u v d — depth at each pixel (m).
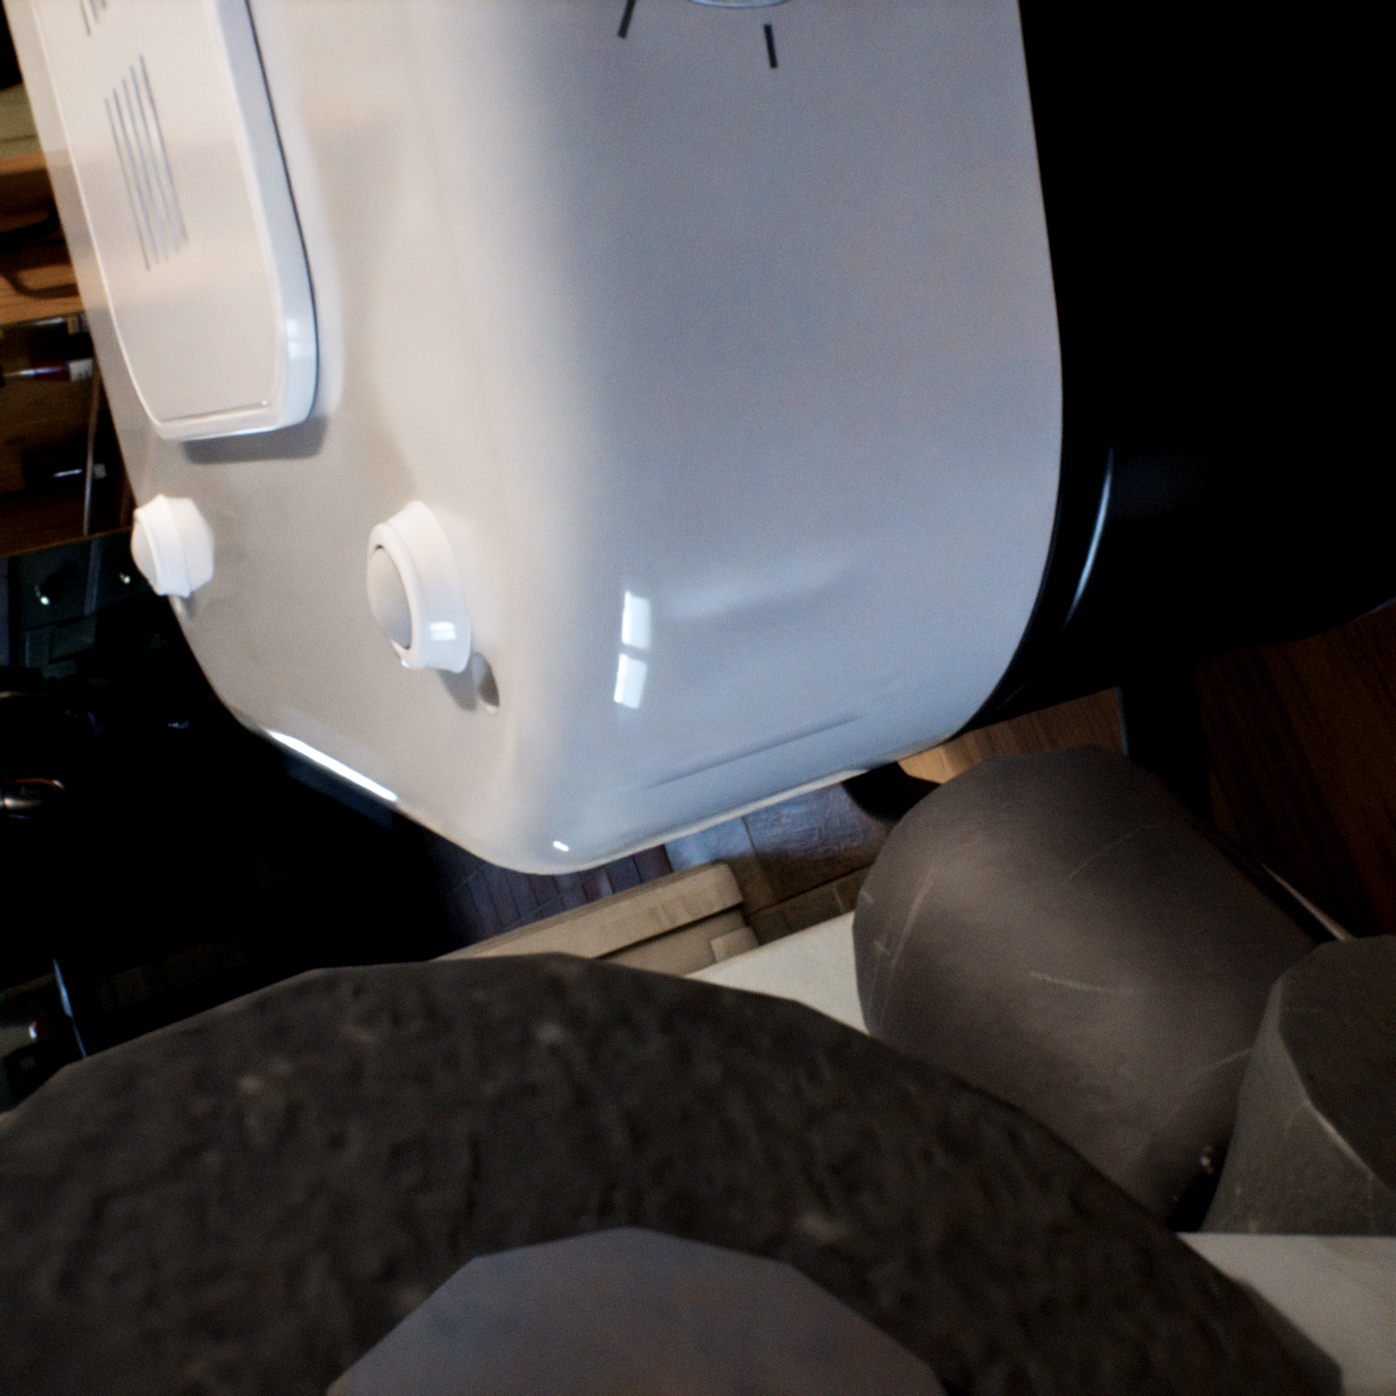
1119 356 0.218
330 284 0.232
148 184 0.291
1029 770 0.078
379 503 0.239
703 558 0.196
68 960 4.905
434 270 0.197
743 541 0.198
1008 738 0.498
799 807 2.588
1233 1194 0.064
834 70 0.193
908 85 0.197
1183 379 0.224
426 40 0.183
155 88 0.268
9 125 2.787
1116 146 0.212
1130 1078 0.068
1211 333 0.224
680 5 0.183
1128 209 0.215
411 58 0.186
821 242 0.195
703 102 0.186
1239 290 0.224
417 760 0.257
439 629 0.219
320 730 0.307
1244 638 0.281
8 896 4.999
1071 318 0.212
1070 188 0.209
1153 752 0.325
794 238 0.193
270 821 5.302
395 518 0.223
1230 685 0.412
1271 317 0.228
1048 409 0.214
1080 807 0.075
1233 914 0.070
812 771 0.239
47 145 0.387
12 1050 5.255
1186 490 0.233
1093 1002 0.070
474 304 0.190
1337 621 0.297
